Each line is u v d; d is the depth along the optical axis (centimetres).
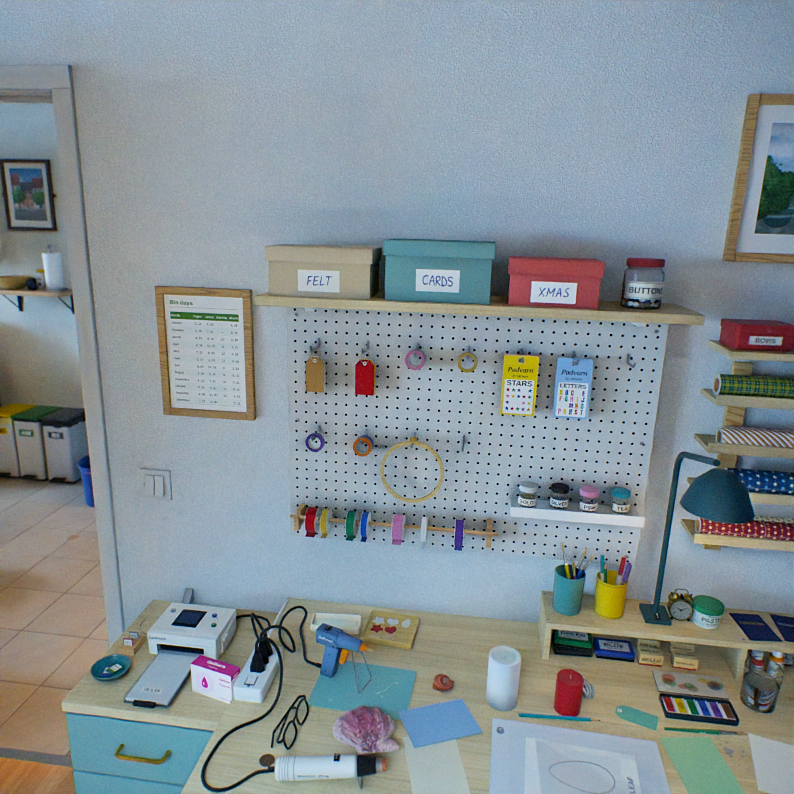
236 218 156.4
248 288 160.4
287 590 181.3
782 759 129.1
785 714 141.4
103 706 145.2
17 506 403.6
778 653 152.2
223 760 125.4
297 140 149.8
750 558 160.8
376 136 147.2
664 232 144.2
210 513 178.3
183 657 159.5
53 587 317.5
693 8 132.6
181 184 156.0
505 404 150.9
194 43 147.4
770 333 135.4
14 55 153.5
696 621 155.1
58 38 151.2
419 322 153.0
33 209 424.9
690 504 121.2
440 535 166.5
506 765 124.9
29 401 463.3
